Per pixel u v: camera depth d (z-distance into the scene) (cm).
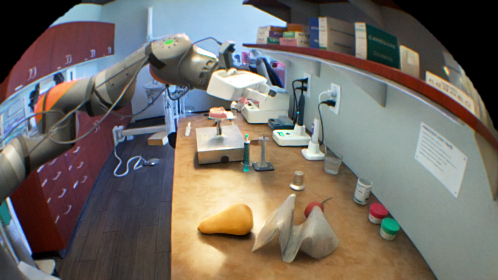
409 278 49.7
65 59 165.5
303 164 87.8
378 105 62.5
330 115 93.0
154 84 265.8
